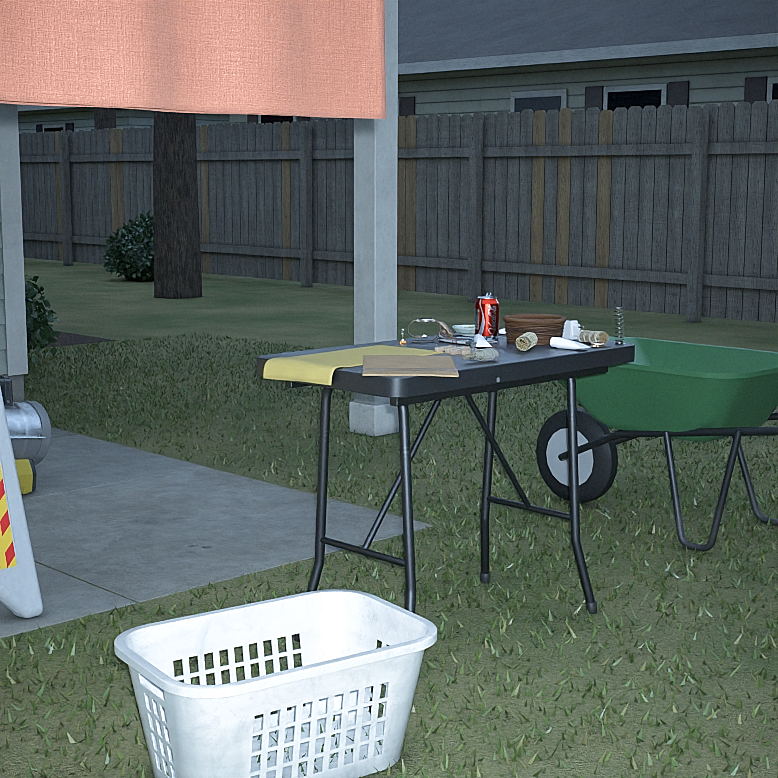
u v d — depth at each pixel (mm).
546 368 3207
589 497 4693
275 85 1664
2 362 6725
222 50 1620
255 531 4352
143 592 3707
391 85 5813
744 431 3992
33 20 1442
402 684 2565
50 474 5176
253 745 2707
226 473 5205
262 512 4600
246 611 2743
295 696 2420
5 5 1412
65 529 4368
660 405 4189
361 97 1781
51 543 4200
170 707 2386
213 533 4325
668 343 4757
